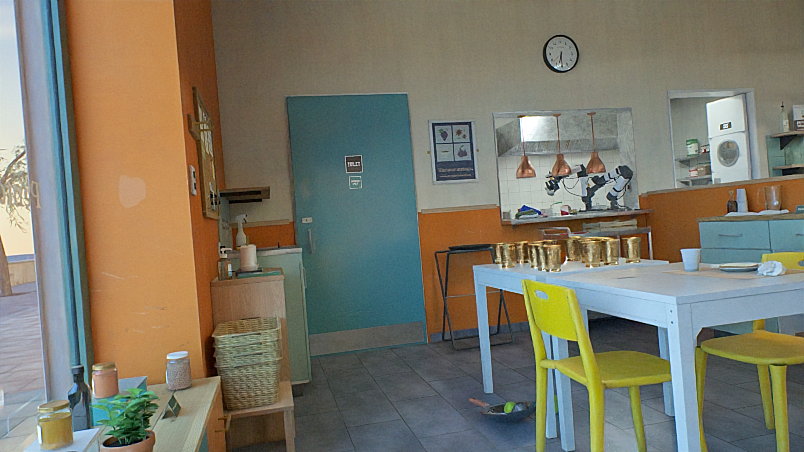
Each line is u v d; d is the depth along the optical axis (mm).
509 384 3437
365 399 3368
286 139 4560
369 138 4662
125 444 1309
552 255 2600
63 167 2070
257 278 2802
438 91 4862
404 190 4723
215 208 3029
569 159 9568
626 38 5293
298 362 3538
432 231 4830
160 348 2224
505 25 5014
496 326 4942
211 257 2937
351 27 4697
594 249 2670
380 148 4682
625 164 5420
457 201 4885
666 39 5392
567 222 5123
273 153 4535
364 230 4640
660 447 2382
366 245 4642
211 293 2751
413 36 4818
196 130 2547
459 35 4914
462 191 4897
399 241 4706
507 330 4965
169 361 2231
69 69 2152
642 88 5324
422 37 4836
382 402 3285
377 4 4751
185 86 2431
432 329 4816
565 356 2404
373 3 4743
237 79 4480
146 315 2214
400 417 3006
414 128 4807
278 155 4544
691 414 1677
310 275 4534
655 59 5361
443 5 4884
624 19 5291
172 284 2238
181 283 2245
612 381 1887
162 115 2239
